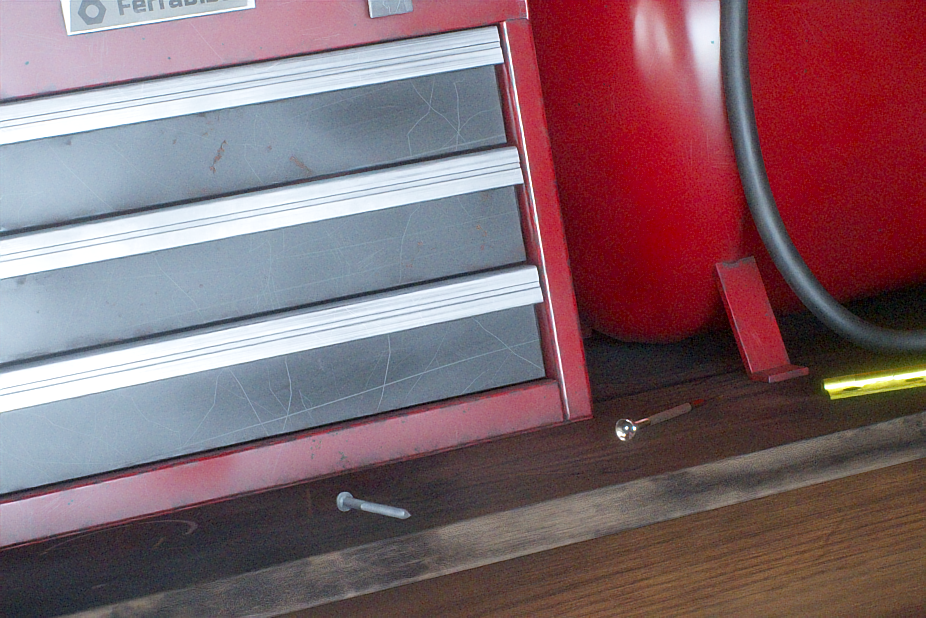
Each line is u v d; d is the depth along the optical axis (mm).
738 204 947
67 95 839
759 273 974
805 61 932
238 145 875
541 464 833
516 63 901
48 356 1032
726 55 905
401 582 739
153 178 864
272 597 724
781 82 930
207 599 716
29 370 840
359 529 764
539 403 913
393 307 888
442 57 889
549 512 756
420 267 904
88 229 845
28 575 781
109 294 861
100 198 857
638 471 785
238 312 879
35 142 847
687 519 796
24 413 852
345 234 892
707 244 961
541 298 909
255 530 794
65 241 841
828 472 793
